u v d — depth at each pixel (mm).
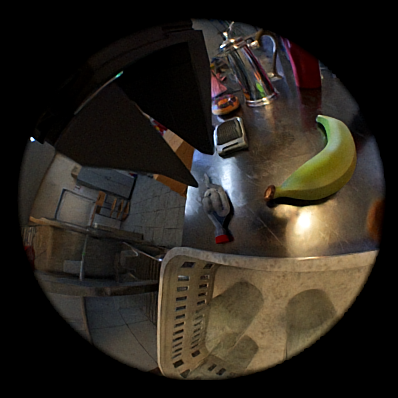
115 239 1052
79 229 760
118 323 360
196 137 78
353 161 64
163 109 61
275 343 68
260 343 79
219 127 260
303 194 111
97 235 912
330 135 91
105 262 895
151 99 54
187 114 60
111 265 937
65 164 1904
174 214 1591
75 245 690
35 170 954
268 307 106
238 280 150
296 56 86
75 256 659
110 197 3045
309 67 91
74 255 654
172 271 127
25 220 791
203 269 159
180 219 1480
